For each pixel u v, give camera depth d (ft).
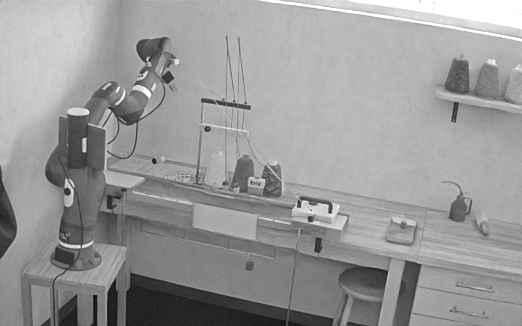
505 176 10.799
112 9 11.599
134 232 12.907
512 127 10.569
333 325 11.425
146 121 12.246
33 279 8.806
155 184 10.552
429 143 11.008
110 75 12.007
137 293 12.910
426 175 11.156
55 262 9.110
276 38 11.238
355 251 9.926
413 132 11.034
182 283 12.915
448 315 9.683
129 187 10.326
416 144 11.070
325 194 11.425
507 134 10.620
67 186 8.896
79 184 8.882
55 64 10.211
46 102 10.170
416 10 10.800
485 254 9.677
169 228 12.680
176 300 12.825
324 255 10.071
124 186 10.344
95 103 9.766
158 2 11.612
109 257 9.512
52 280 8.782
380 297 10.239
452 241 10.033
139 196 10.309
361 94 11.104
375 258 9.872
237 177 11.031
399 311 11.896
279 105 11.521
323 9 10.908
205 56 11.642
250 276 12.491
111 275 9.043
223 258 12.542
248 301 12.619
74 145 8.725
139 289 13.063
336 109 11.280
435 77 10.710
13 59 9.133
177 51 11.751
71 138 8.706
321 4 11.189
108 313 12.110
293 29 11.124
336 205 10.066
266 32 11.256
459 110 10.739
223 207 9.991
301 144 11.594
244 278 12.534
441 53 10.586
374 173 11.385
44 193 10.567
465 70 10.096
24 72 9.455
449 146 10.931
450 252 9.652
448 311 9.667
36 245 10.569
